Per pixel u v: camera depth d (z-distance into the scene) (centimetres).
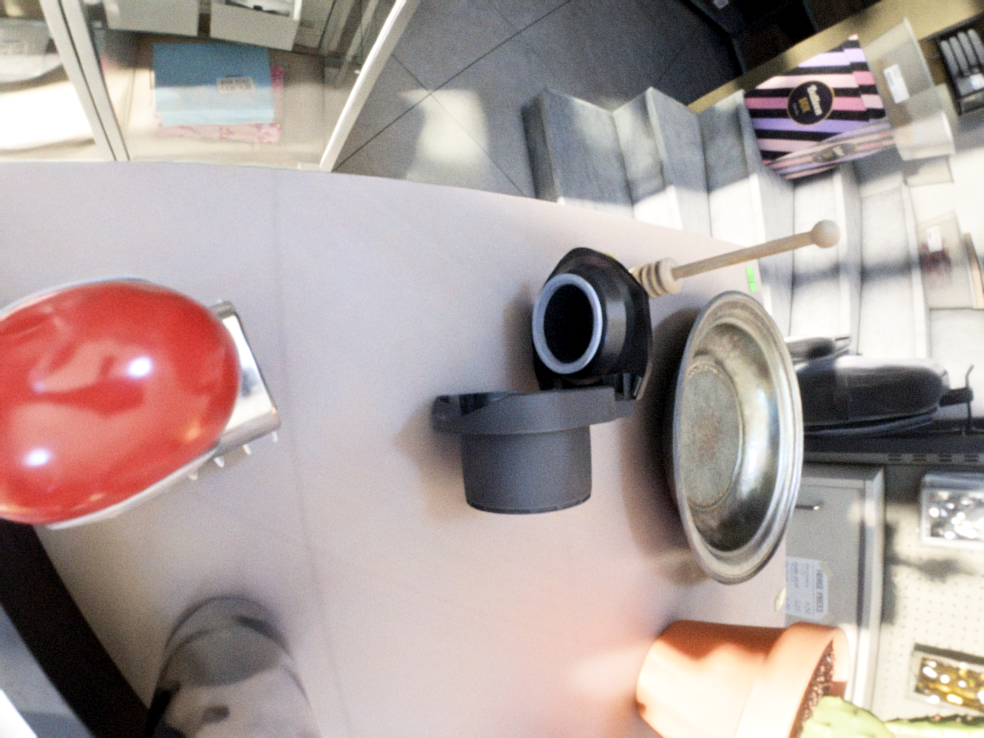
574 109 137.8
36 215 9.7
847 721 14.7
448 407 15.2
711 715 16.4
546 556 18.6
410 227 16.7
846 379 70.9
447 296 17.3
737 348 27.9
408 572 15.2
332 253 14.9
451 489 16.5
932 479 60.9
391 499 15.2
